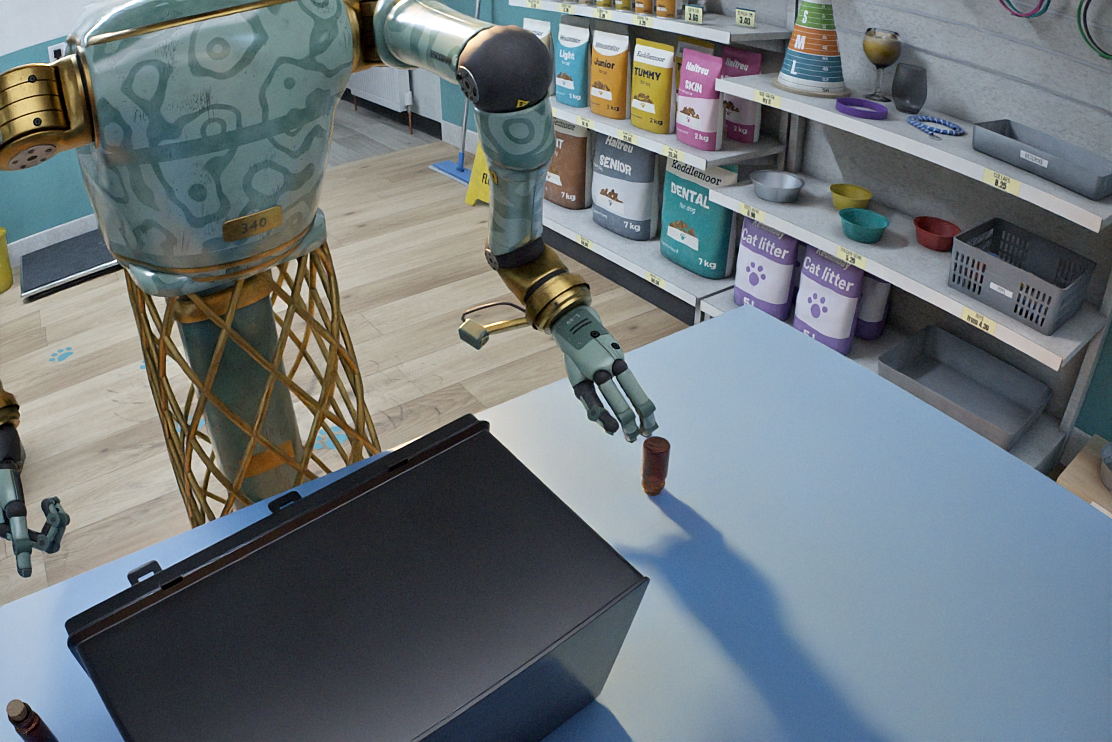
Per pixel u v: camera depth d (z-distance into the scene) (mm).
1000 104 1644
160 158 611
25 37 2694
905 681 559
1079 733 485
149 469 1929
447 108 4063
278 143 656
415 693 387
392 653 402
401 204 3410
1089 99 1424
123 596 397
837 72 1829
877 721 531
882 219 1871
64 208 3186
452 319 2536
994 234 1739
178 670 372
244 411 984
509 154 612
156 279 724
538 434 846
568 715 544
